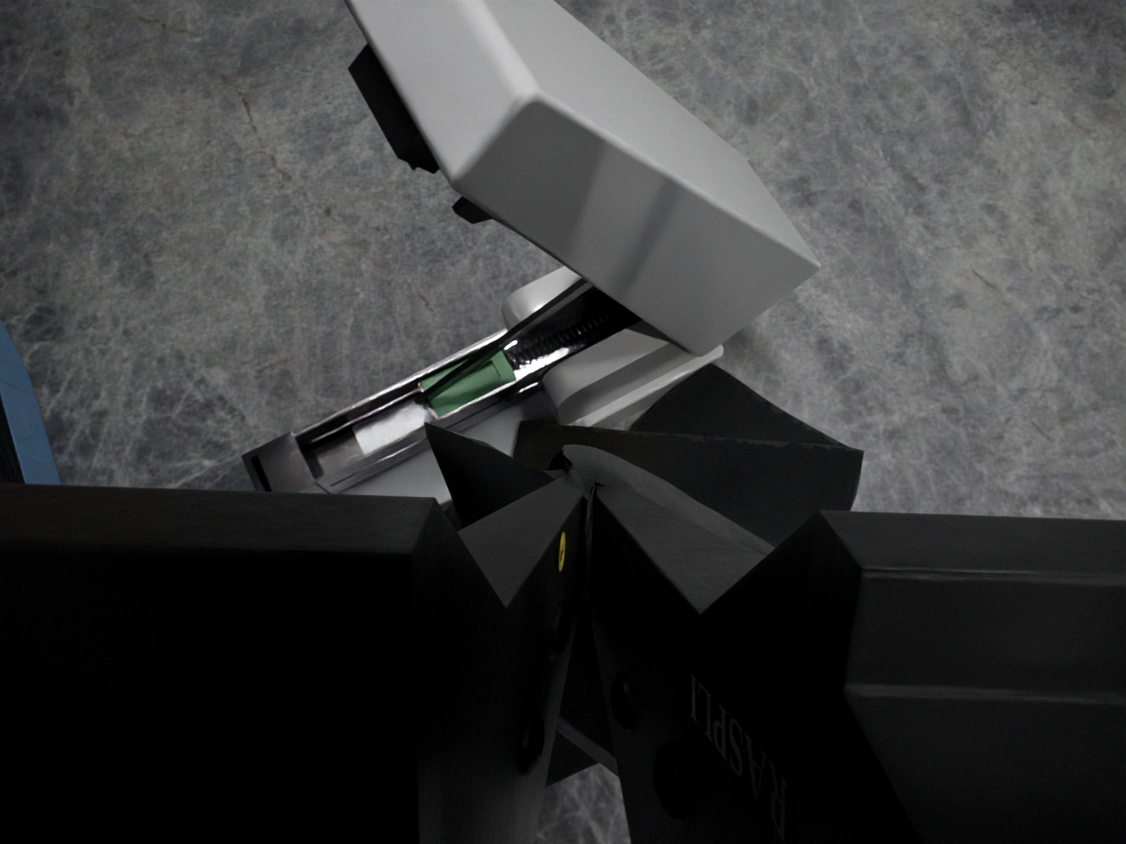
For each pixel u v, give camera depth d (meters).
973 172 0.297
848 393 0.272
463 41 0.105
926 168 0.298
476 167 0.108
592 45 0.152
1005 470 0.263
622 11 0.324
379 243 0.294
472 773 0.050
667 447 0.259
